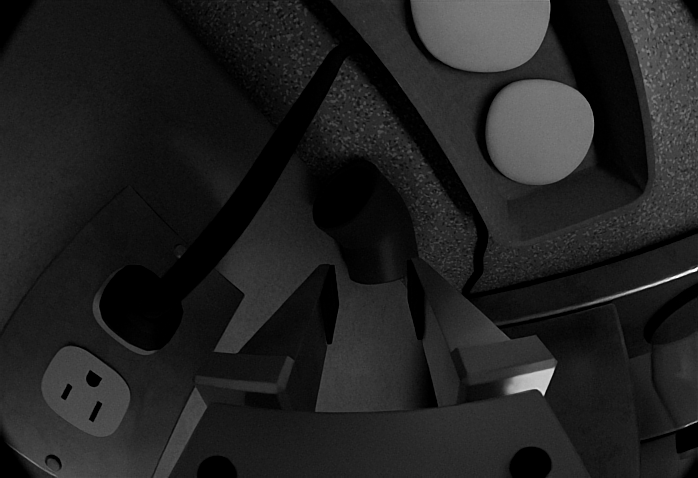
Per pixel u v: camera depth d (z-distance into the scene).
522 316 0.251
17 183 0.070
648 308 0.186
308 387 0.072
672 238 0.173
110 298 0.062
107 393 0.066
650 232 0.182
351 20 0.116
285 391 0.051
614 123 0.131
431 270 0.111
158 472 0.091
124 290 0.064
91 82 0.108
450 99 0.172
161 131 0.150
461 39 0.129
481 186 0.176
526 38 0.116
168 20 0.160
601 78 0.117
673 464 0.135
